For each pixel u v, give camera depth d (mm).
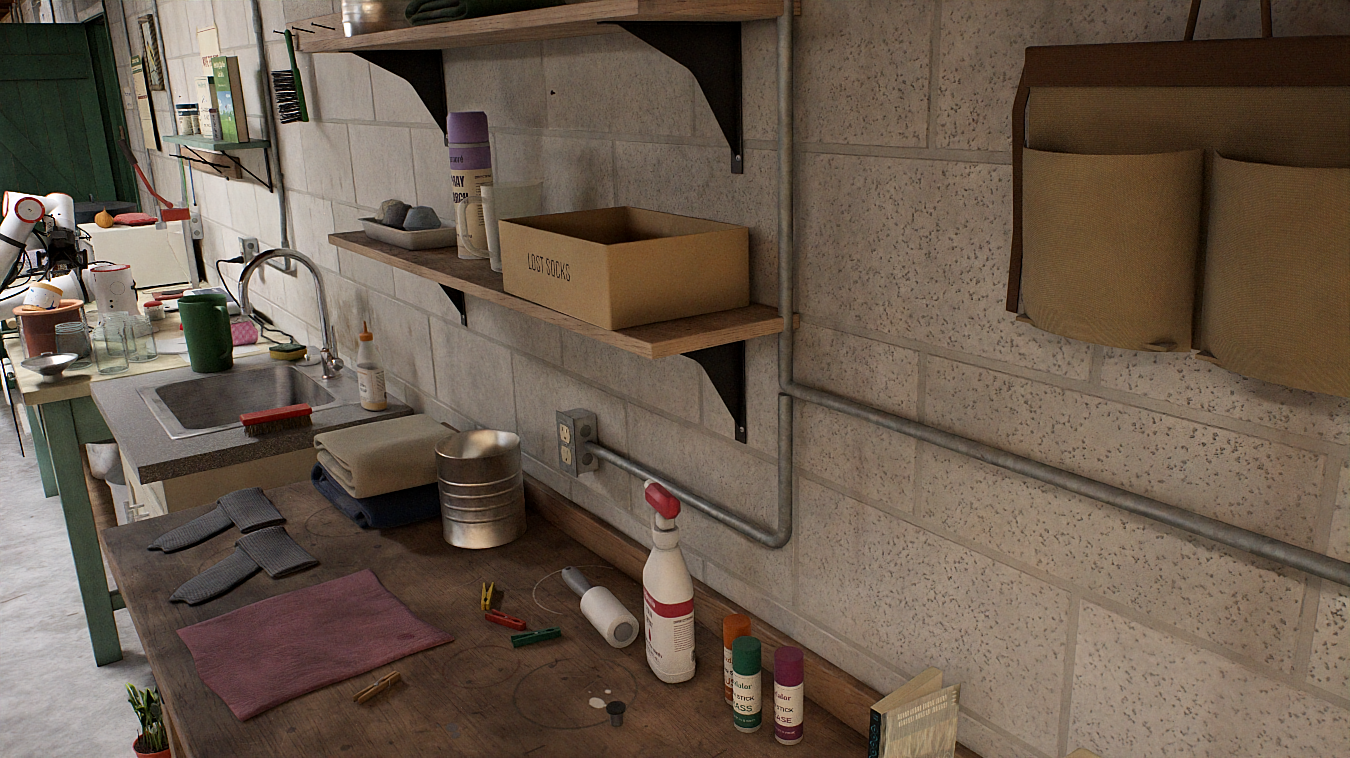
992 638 1093
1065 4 886
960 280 1035
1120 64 823
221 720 1337
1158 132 816
